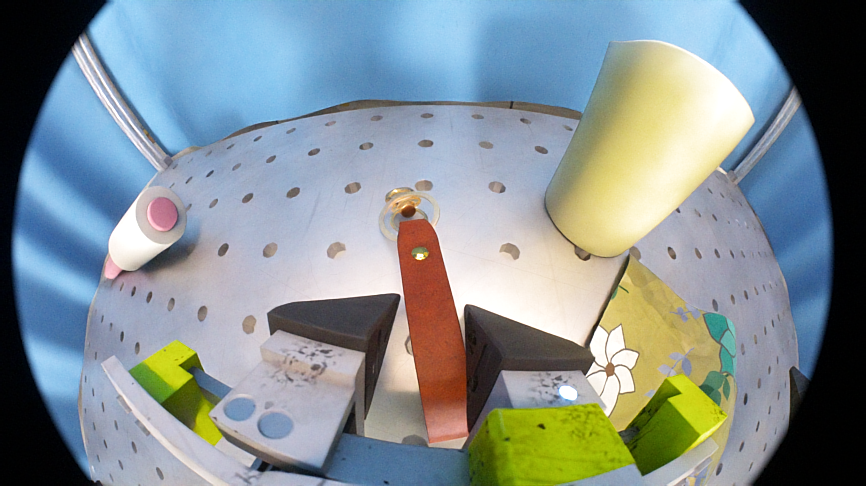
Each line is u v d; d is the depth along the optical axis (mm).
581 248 125
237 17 101
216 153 216
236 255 136
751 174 136
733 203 151
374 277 124
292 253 134
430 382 76
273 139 208
